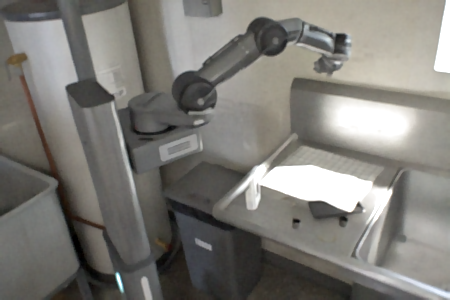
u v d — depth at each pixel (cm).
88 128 98.4
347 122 161.0
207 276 211.8
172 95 108.5
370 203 135.6
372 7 141.3
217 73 102.6
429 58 137.6
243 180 150.0
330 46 110.8
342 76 159.0
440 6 129.0
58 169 203.0
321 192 142.8
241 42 103.1
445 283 143.4
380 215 133.9
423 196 151.8
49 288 178.3
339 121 162.8
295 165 159.2
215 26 183.3
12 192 200.8
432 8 130.6
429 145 146.2
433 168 148.9
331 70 125.9
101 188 110.5
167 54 208.4
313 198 139.7
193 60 200.0
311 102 166.4
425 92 143.8
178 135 111.0
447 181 144.1
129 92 190.4
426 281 144.9
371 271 108.7
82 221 204.1
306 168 156.7
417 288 102.6
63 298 212.3
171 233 251.2
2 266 157.3
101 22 169.6
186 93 100.9
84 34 111.1
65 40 165.5
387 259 155.3
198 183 199.2
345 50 112.1
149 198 218.1
